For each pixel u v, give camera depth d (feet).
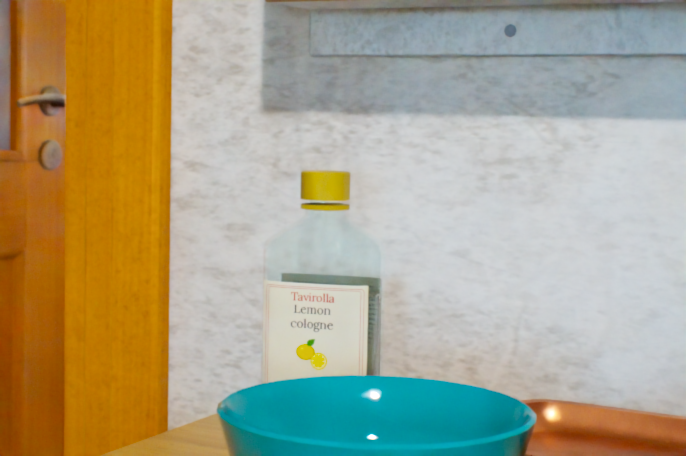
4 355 7.001
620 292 2.561
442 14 2.664
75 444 3.150
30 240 7.090
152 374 3.012
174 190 3.020
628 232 2.546
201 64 2.965
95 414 3.105
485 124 2.665
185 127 2.996
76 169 3.096
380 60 2.762
